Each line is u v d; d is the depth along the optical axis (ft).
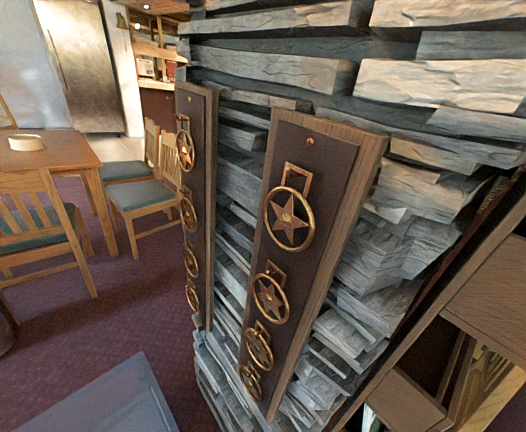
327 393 1.241
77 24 10.444
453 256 7.825
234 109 1.086
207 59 1.201
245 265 1.476
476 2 0.446
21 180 3.130
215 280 1.856
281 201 0.828
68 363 3.679
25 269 5.053
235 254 1.482
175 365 3.832
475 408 2.288
